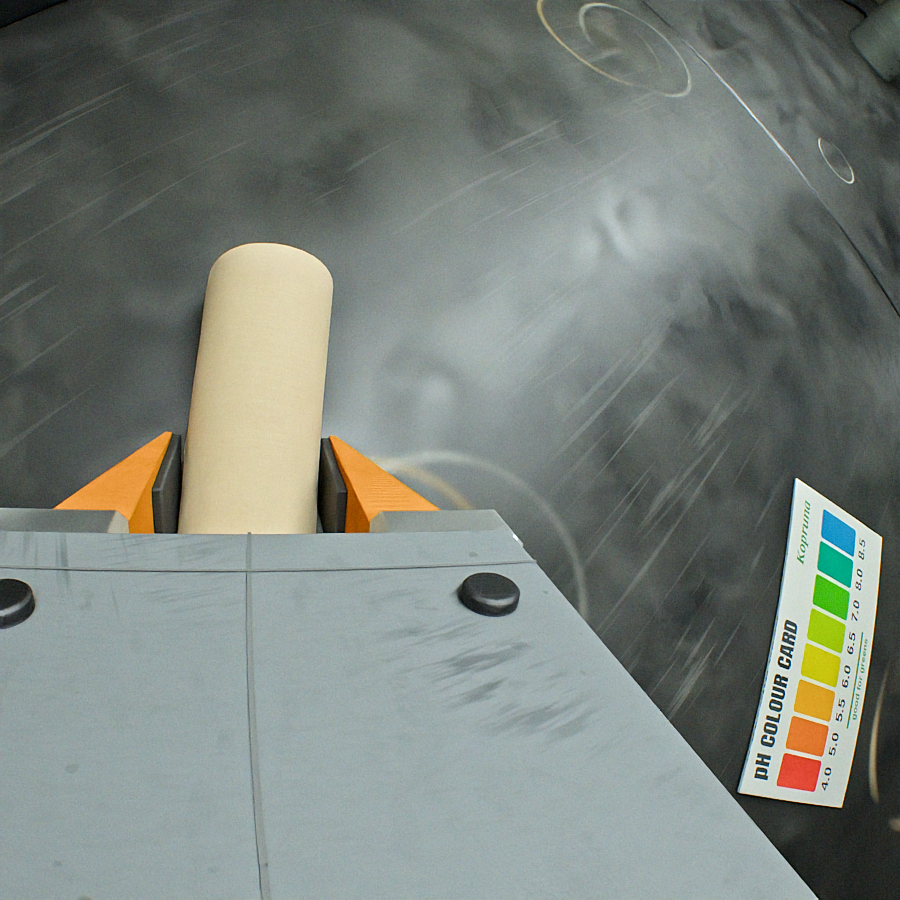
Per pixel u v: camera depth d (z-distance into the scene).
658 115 0.253
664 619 0.183
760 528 0.209
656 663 0.178
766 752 0.185
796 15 0.401
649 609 0.182
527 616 0.057
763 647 0.197
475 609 0.056
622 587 0.180
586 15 0.259
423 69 0.205
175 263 0.153
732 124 0.280
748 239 0.253
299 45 0.187
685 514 0.196
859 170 0.341
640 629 0.179
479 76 0.214
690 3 0.314
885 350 0.284
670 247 0.228
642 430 0.197
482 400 0.177
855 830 0.197
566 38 0.245
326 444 0.136
